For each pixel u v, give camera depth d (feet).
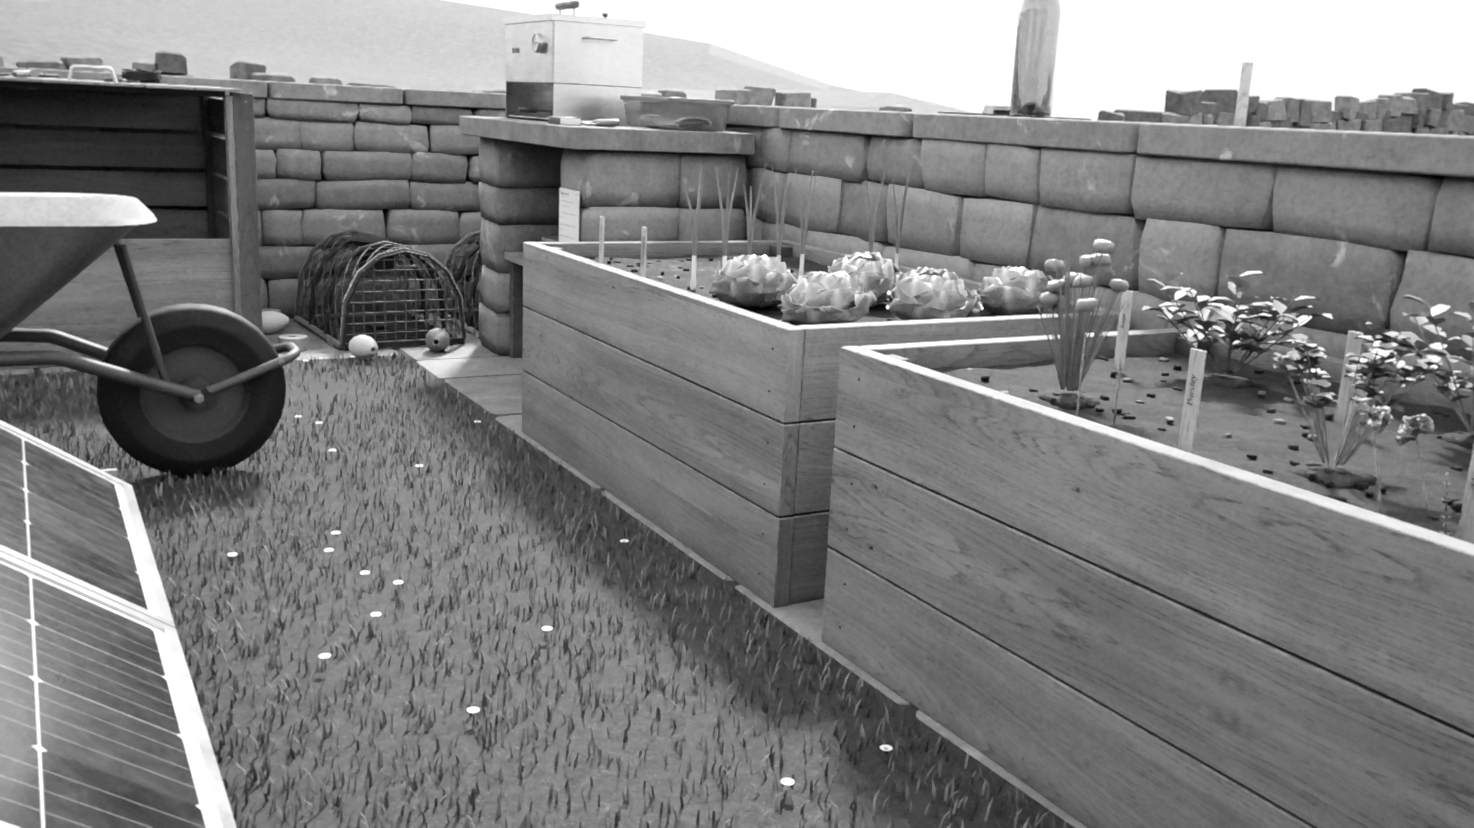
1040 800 5.406
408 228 16.270
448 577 7.580
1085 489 5.083
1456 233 6.381
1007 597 5.542
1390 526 3.959
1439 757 3.866
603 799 5.255
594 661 6.542
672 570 7.873
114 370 8.589
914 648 6.166
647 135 11.611
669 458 8.407
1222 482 4.494
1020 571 5.456
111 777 3.850
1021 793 5.469
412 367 13.303
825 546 7.435
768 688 6.334
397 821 4.932
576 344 9.692
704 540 8.046
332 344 14.122
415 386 12.427
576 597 7.371
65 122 14.006
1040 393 6.142
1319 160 6.938
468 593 7.299
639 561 7.927
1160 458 4.733
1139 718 4.918
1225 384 6.594
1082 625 5.152
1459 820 3.826
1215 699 4.590
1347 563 4.088
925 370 6.031
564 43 12.720
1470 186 6.310
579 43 12.795
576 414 9.793
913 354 6.648
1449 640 3.811
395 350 14.139
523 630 6.879
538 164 13.784
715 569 7.907
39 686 4.142
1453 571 3.785
